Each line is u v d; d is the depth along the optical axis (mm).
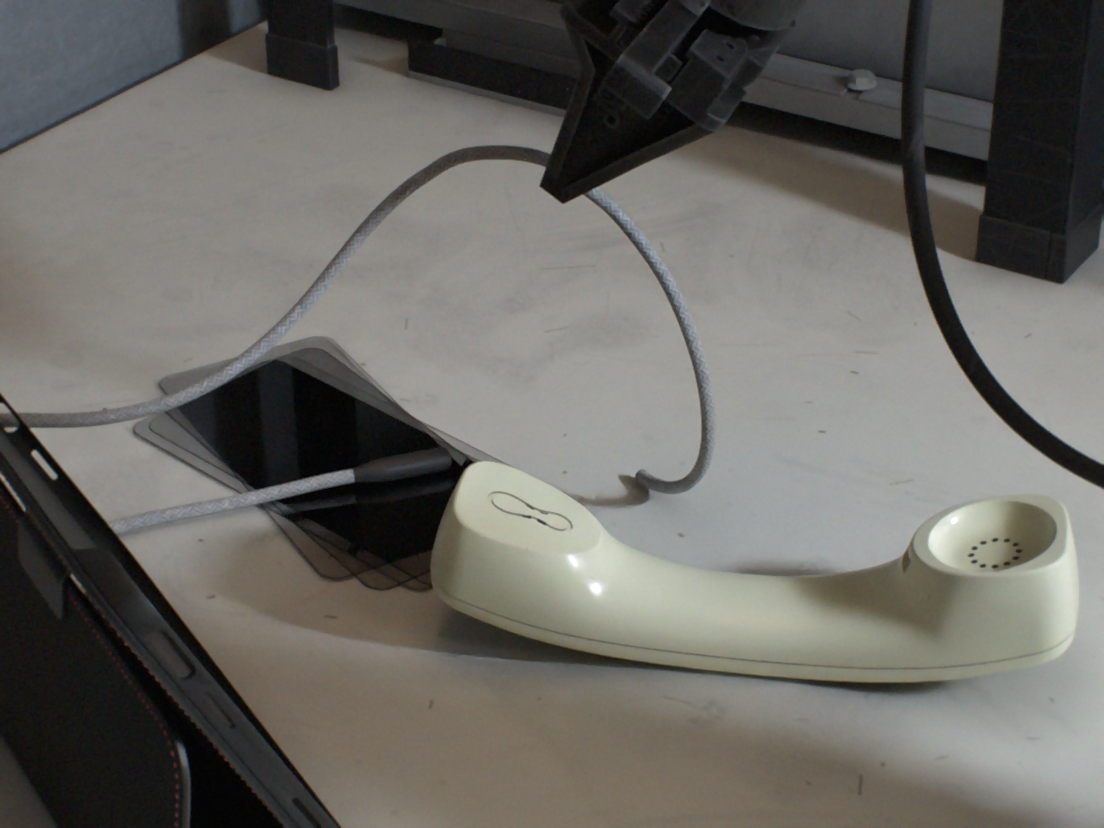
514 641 772
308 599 793
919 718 735
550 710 740
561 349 938
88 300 976
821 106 1084
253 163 1090
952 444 874
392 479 850
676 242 1017
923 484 851
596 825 694
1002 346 937
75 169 1086
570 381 916
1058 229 972
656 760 719
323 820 617
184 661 724
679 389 910
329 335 949
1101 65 948
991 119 1048
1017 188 974
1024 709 739
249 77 1177
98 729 639
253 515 837
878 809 699
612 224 1033
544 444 876
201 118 1134
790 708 740
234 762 592
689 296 975
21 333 953
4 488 682
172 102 1151
